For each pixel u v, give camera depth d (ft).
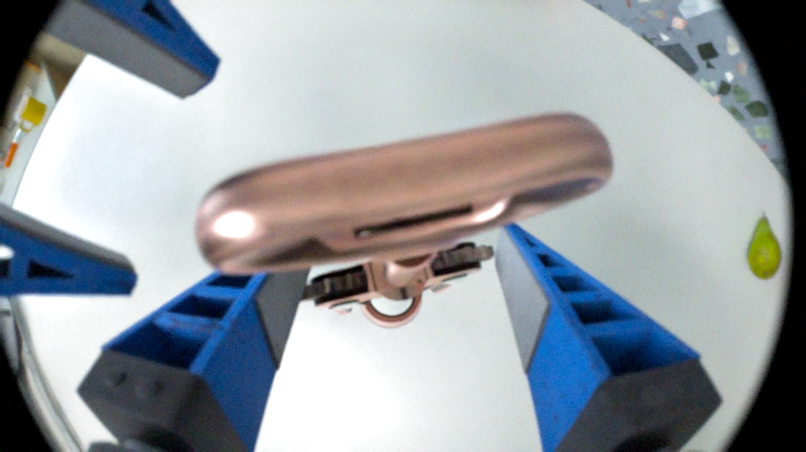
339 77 1.342
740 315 0.892
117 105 1.617
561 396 0.200
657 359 0.183
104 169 1.537
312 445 1.113
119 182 1.487
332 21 1.410
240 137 1.373
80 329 1.401
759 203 0.937
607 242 1.069
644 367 0.195
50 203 1.640
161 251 1.355
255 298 0.246
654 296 1.002
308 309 1.201
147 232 1.389
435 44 1.301
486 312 1.104
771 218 0.908
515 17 1.270
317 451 1.106
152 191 1.423
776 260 0.736
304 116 1.335
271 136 1.346
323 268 1.217
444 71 1.273
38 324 1.509
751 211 0.945
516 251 0.319
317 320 1.190
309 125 1.324
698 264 0.980
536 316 0.257
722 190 0.995
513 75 1.226
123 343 0.180
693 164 1.040
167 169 1.425
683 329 0.953
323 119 1.318
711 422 0.833
